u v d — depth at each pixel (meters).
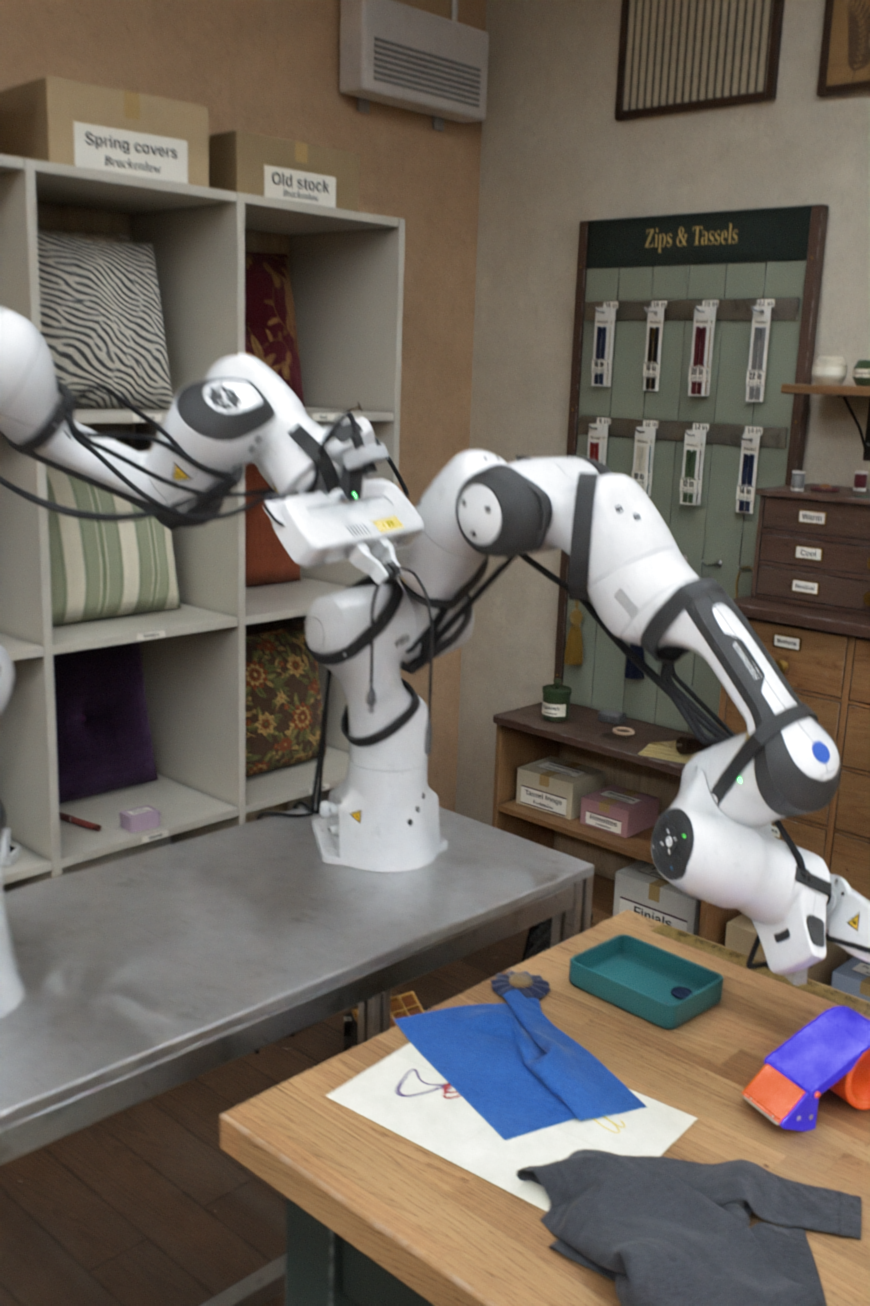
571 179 3.525
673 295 3.301
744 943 3.105
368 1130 1.152
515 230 3.689
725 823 1.236
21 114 2.452
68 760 2.854
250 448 1.360
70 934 1.460
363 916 1.535
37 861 2.576
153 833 2.758
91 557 2.656
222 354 2.728
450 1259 0.988
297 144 2.792
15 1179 2.439
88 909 1.528
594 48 3.412
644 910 3.383
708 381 3.235
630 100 3.336
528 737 3.696
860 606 2.789
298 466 1.352
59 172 2.321
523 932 3.597
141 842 2.738
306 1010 1.369
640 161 3.363
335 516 1.338
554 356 3.655
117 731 2.949
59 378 2.534
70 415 1.285
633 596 1.292
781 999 1.424
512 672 3.945
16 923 1.484
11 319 1.234
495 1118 1.174
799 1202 1.067
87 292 2.554
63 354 2.527
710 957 1.522
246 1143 1.144
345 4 3.221
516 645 3.917
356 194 2.939
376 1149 1.125
